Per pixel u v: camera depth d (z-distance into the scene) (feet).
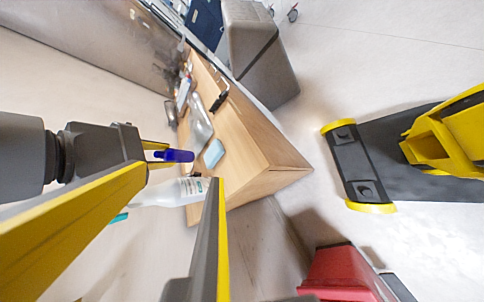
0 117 0.259
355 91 2.476
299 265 2.328
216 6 4.297
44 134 0.297
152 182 1.562
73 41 1.947
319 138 2.870
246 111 1.577
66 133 0.360
